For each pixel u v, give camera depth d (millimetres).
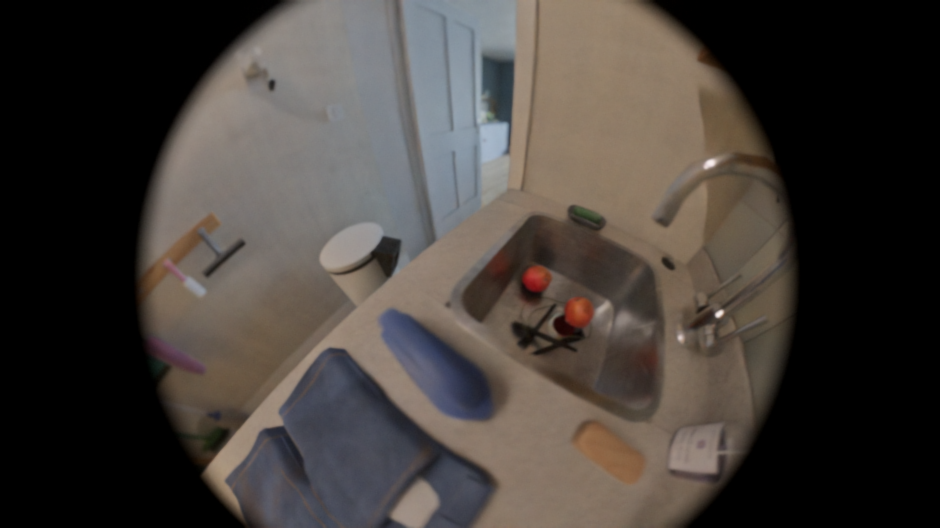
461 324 248
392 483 104
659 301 246
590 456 108
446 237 381
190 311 310
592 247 398
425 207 1449
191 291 285
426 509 94
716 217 204
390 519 85
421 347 147
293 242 719
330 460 108
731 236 164
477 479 116
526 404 176
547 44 212
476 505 97
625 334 308
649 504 65
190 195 226
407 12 399
